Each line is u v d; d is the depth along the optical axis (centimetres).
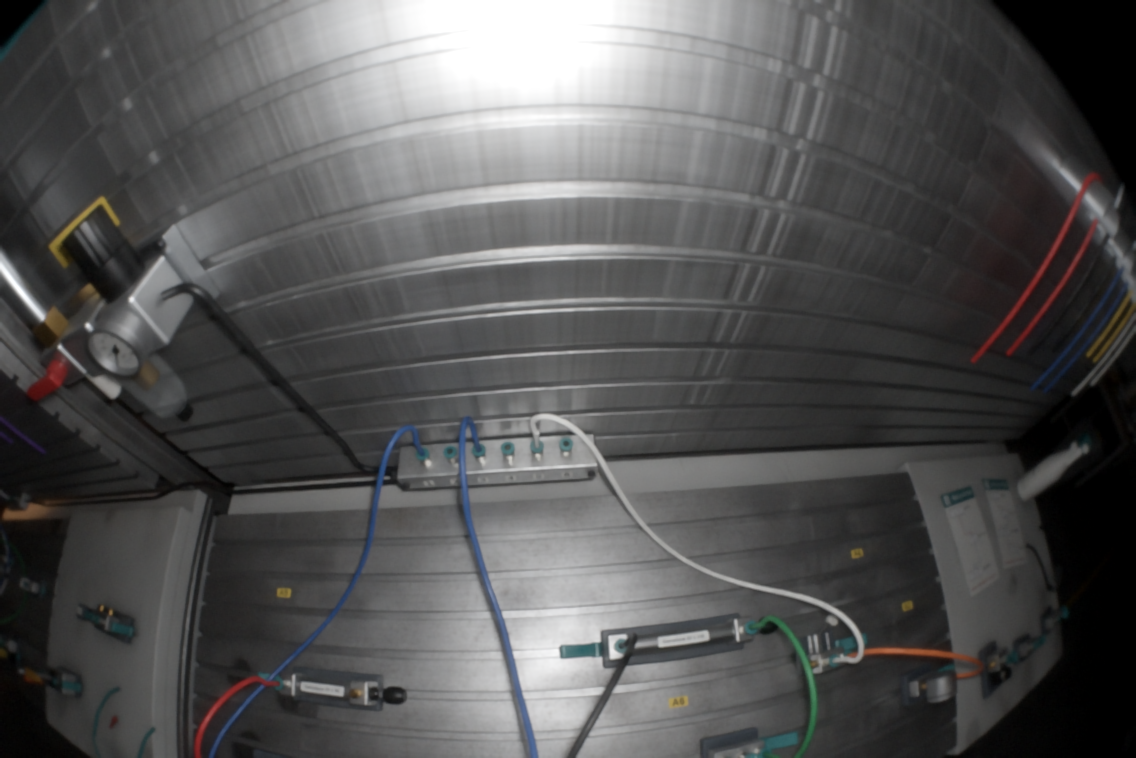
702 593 47.2
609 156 18.9
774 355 34.4
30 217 10.7
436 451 47.0
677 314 30.6
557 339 33.4
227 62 10.0
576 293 29.0
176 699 48.2
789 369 36.1
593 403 41.9
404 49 12.9
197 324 27.7
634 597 47.8
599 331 32.6
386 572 51.4
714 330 32.0
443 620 48.2
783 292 27.3
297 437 45.6
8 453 38.1
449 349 34.0
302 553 53.2
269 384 36.6
